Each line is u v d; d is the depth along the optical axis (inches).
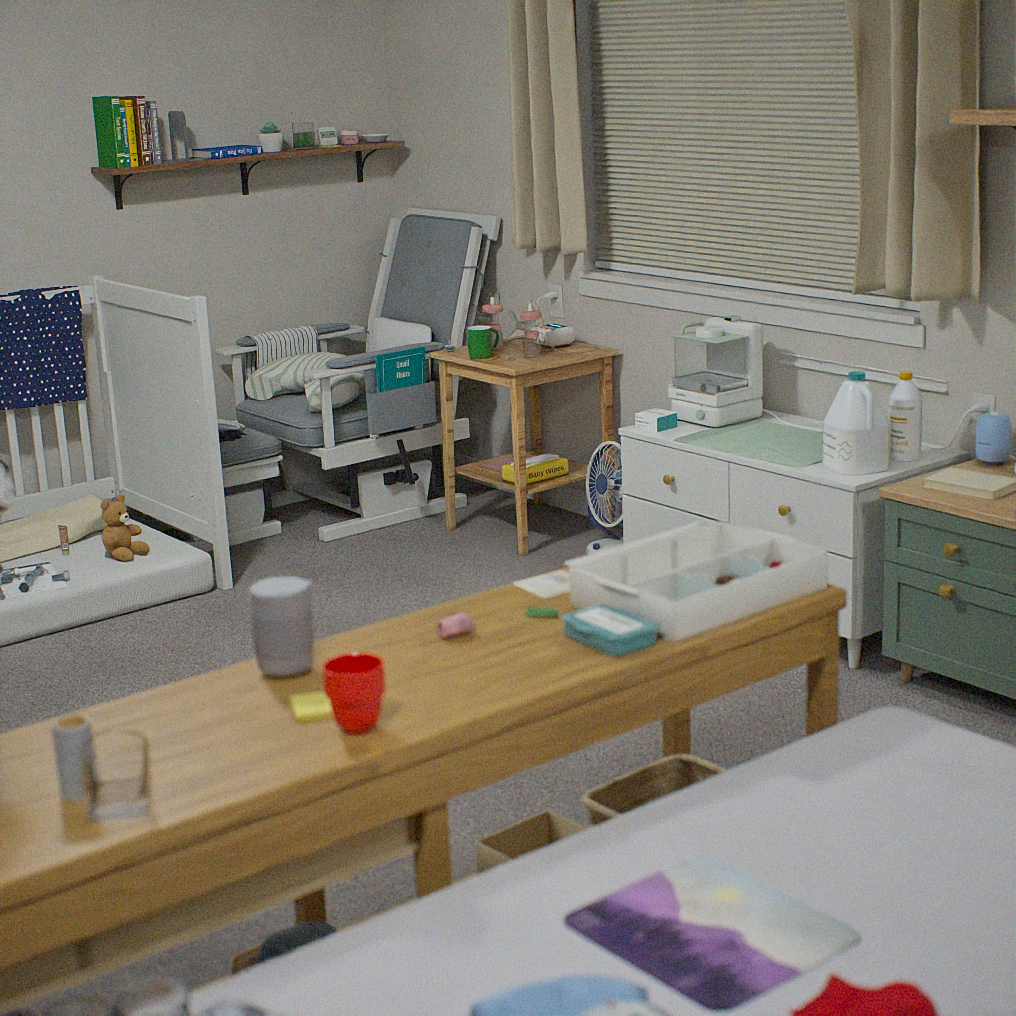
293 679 99.96
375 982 79.45
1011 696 157.44
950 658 162.75
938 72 164.70
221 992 79.10
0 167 214.25
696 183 204.10
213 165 225.08
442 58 235.95
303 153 233.15
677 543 115.28
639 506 192.79
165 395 209.77
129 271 228.12
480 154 233.64
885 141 175.26
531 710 95.69
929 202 167.83
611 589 106.61
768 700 167.38
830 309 187.84
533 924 83.96
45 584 195.80
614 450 221.46
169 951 126.33
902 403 172.23
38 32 213.82
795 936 81.58
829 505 169.46
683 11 200.63
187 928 85.46
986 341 173.30
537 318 212.69
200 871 84.05
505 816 145.55
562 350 218.13
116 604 198.37
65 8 215.39
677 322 209.32
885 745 102.35
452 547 220.01
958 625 161.13
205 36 228.22
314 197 243.76
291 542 225.08
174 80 226.70
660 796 122.66
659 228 210.86
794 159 191.64
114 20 219.78
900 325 181.20
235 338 240.27
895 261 172.69
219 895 86.29
